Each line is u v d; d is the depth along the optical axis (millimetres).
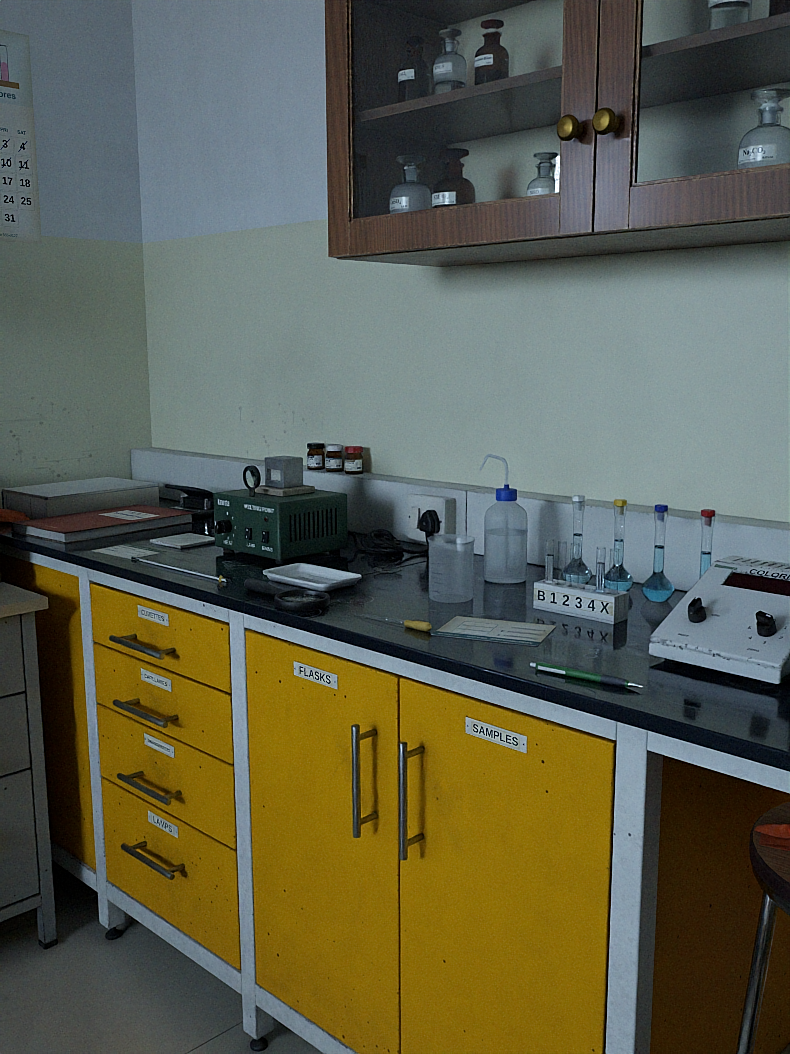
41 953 2130
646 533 1689
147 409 2810
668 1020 1321
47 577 2165
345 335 2235
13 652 2013
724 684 1202
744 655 1203
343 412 2271
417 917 1472
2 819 2039
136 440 2797
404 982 1510
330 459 2236
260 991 1783
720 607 1293
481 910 1379
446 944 1436
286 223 2323
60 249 2578
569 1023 1296
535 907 1311
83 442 2687
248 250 2430
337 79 1733
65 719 2192
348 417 2262
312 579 1739
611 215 1401
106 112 2621
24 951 2138
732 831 1388
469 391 2009
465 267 1976
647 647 1350
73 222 2594
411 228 1660
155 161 2649
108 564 1884
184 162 2562
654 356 1717
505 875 1340
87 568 2023
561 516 1805
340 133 1745
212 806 1815
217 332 2557
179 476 2629
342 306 2230
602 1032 1261
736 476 1642
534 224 1492
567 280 1818
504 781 1320
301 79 2228
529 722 1278
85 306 2645
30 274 2532
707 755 1109
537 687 1210
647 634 1411
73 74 2547
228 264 2491
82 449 2688
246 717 1708
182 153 2563
